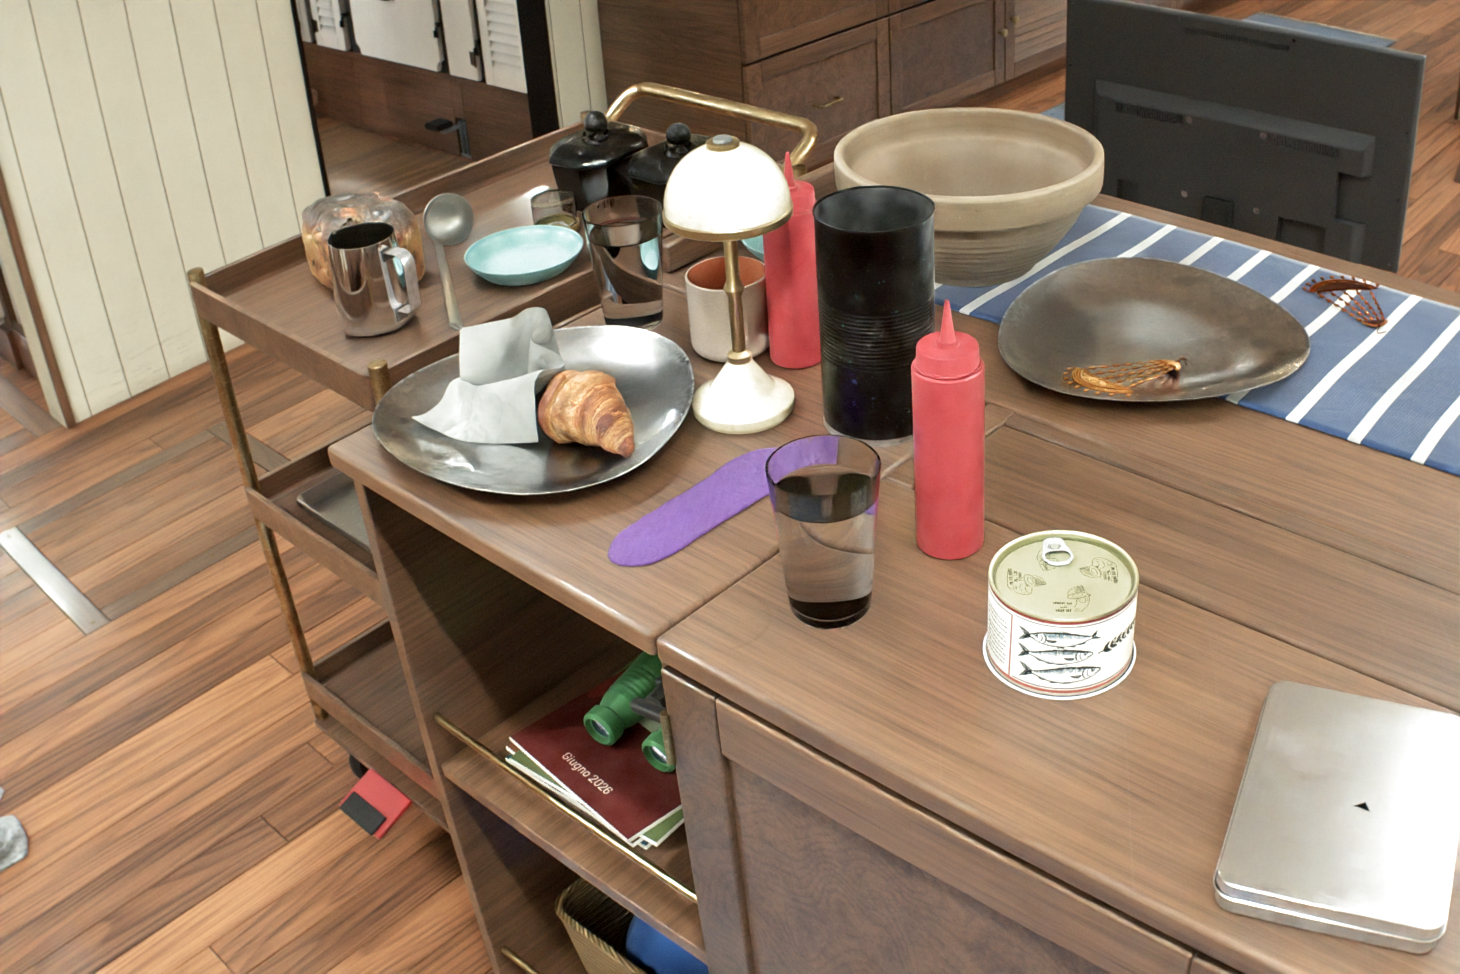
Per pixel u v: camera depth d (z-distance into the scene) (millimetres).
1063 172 1573
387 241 1572
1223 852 814
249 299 1712
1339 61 3284
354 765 2085
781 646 1029
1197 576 1084
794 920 1106
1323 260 1565
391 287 1590
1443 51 5328
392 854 2009
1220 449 1237
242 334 1626
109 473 2931
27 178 2853
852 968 1082
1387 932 764
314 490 1858
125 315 3152
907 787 918
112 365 3162
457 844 1563
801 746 981
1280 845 815
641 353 1393
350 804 1909
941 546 1106
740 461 1238
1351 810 835
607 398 1235
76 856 1981
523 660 1553
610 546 1138
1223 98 3509
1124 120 3672
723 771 1063
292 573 2609
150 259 3163
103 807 2073
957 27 4420
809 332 1363
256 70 3232
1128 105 3647
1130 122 3665
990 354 1395
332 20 4648
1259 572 1085
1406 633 1015
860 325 1198
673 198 1183
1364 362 1360
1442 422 1260
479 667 1503
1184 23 3478
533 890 1681
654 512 1175
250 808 2083
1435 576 1071
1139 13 3538
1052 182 1585
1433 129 4540
